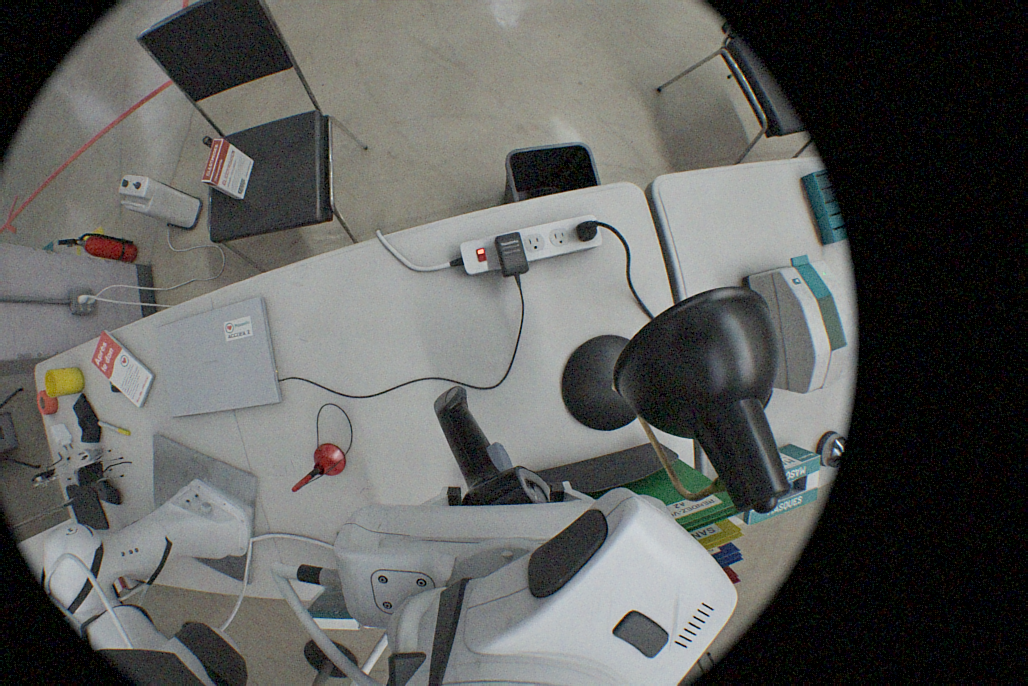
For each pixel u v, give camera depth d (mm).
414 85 1355
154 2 1625
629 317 575
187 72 766
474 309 620
